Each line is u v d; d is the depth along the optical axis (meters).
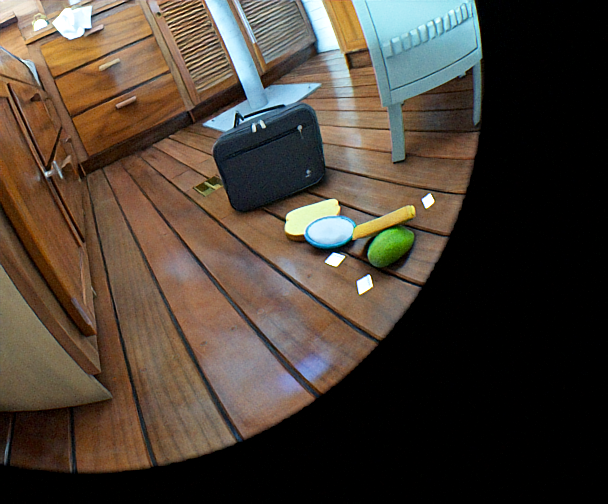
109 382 0.336
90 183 1.710
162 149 1.741
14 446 0.163
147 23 1.949
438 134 0.343
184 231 0.795
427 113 0.447
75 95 1.901
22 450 0.151
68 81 1.905
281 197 0.675
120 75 1.920
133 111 1.909
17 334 0.298
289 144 0.651
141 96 1.917
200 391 0.243
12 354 0.294
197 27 1.967
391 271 0.207
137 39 1.939
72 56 1.916
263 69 1.817
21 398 0.284
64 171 0.938
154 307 0.525
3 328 0.298
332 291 0.290
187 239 0.746
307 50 1.918
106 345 0.451
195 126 1.875
